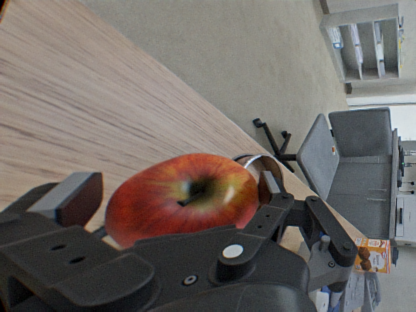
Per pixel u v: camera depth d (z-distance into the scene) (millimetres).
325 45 2484
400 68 2904
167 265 76
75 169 180
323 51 2425
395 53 2756
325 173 1342
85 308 56
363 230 1699
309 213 131
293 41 1794
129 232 113
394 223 1658
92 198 110
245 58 1270
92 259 67
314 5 2199
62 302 58
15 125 158
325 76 2485
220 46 1109
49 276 62
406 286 1877
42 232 77
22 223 79
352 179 1959
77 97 181
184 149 250
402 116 3480
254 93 1339
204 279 74
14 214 80
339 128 1427
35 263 64
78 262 68
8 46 157
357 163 2040
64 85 176
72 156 179
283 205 125
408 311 1786
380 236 1652
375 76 2889
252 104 1322
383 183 1882
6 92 156
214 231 94
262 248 88
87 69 186
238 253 77
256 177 364
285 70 1676
